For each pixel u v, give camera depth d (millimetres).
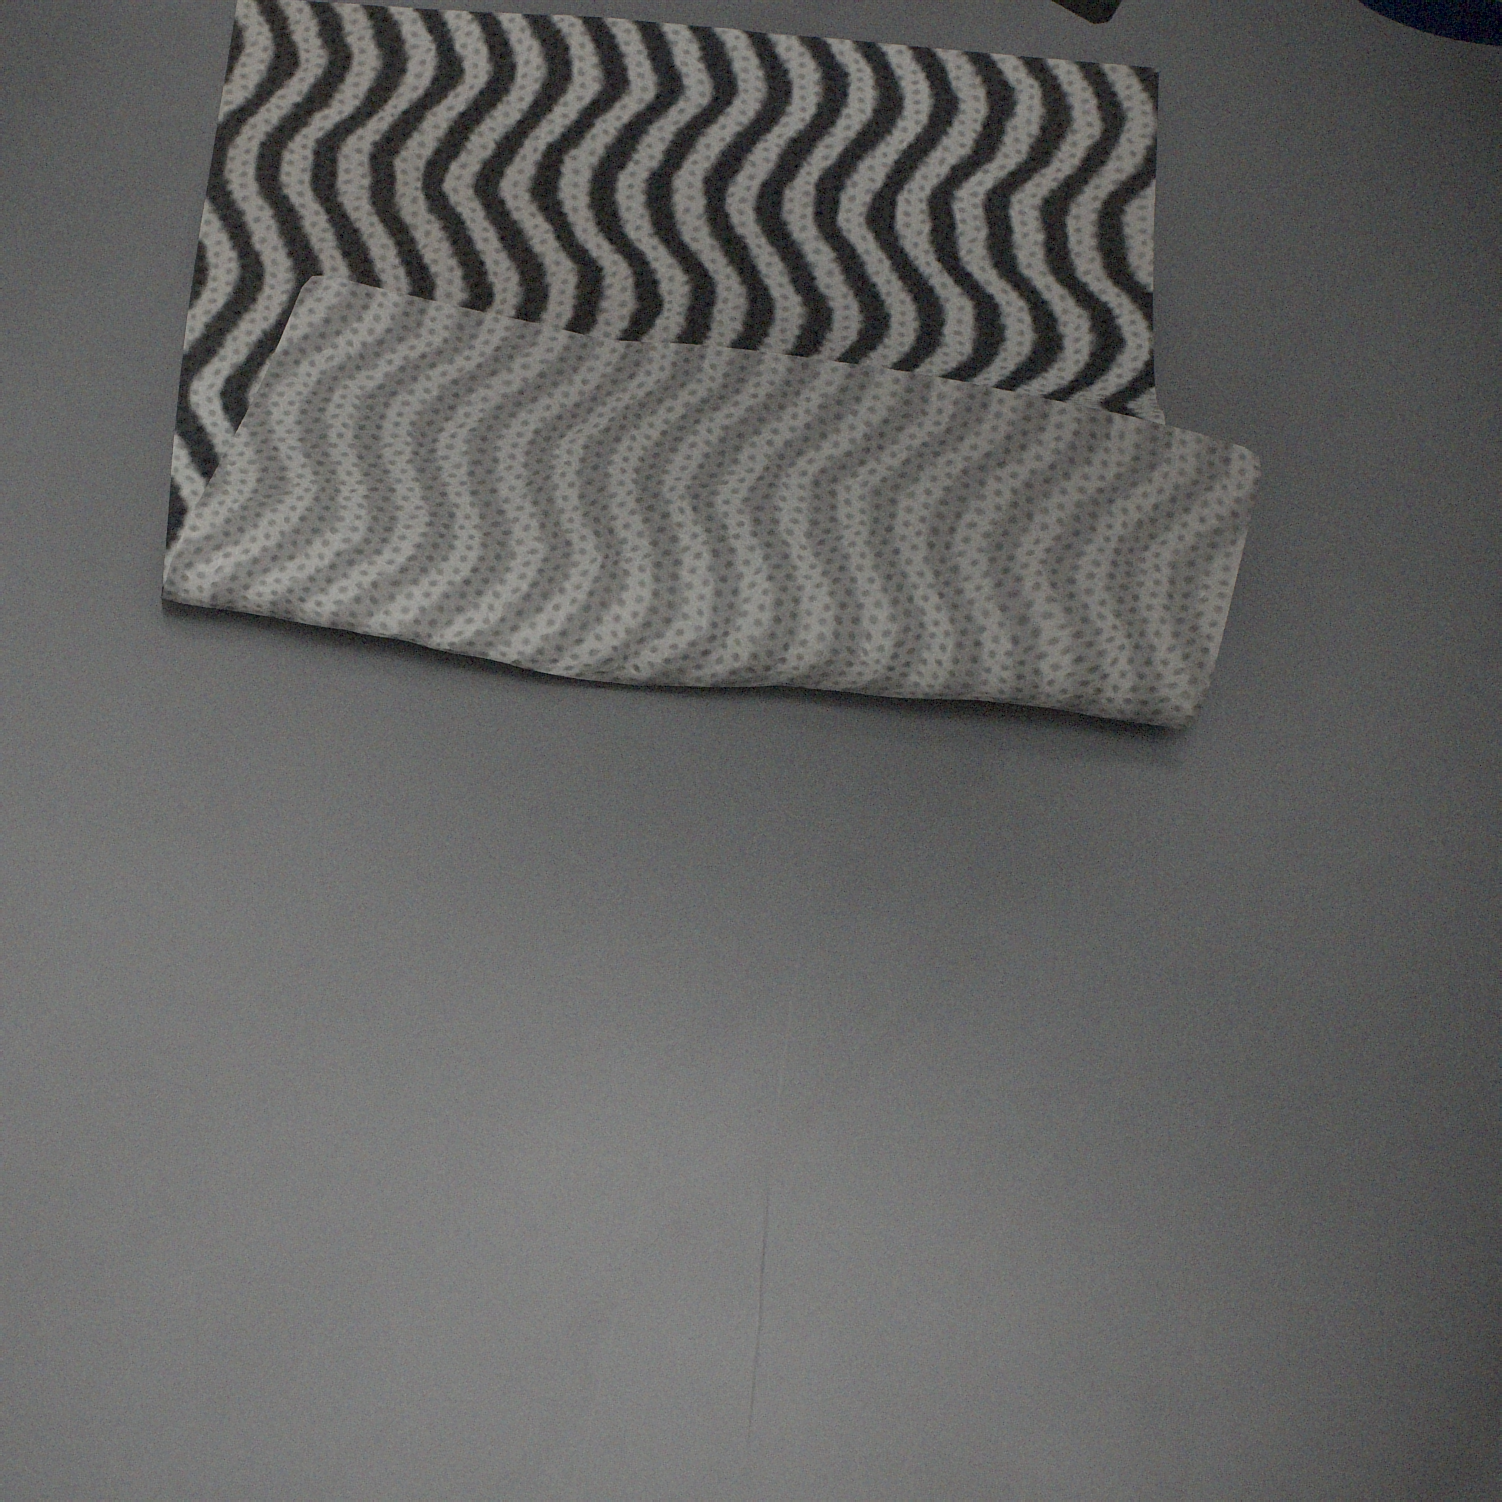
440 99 553
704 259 539
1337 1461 456
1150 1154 475
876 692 499
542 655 503
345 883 495
